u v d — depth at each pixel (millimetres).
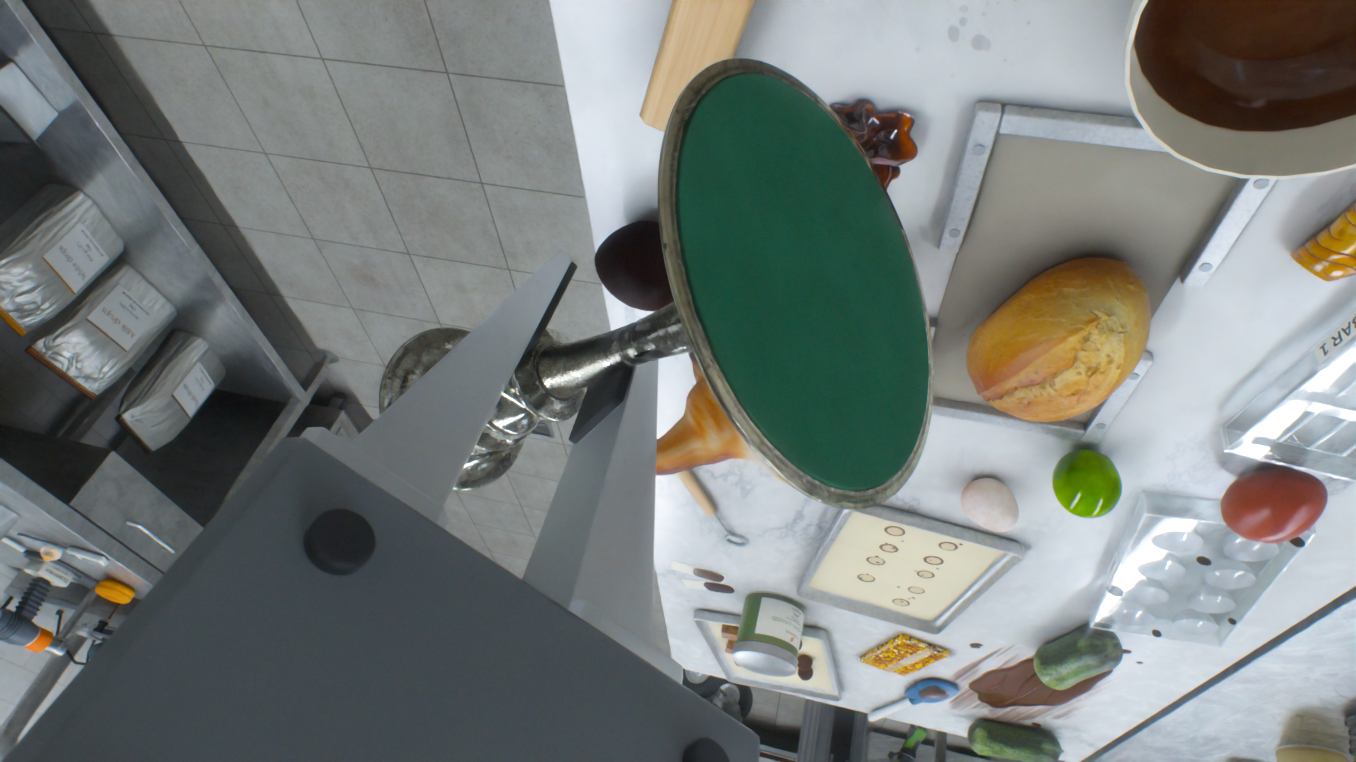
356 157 1970
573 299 2205
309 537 70
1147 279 554
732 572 1127
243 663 61
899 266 158
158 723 55
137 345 2250
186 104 1968
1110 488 678
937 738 2925
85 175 1956
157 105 1995
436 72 1706
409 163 1942
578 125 570
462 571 80
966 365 668
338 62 1749
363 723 64
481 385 129
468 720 71
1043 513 818
